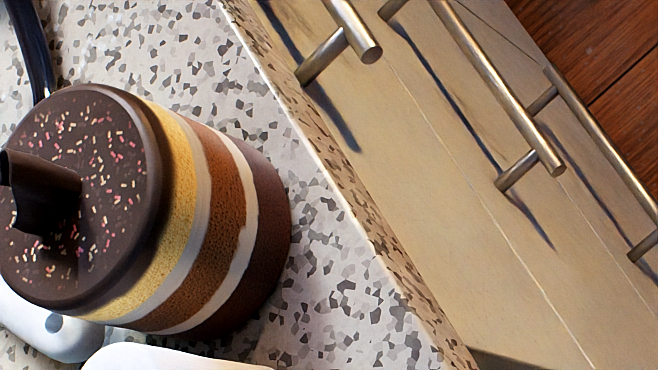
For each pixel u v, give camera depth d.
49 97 0.462
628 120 1.447
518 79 1.141
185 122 0.466
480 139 0.852
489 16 1.255
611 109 1.459
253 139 0.514
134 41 0.552
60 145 0.455
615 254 0.960
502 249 0.710
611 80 1.464
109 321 0.464
